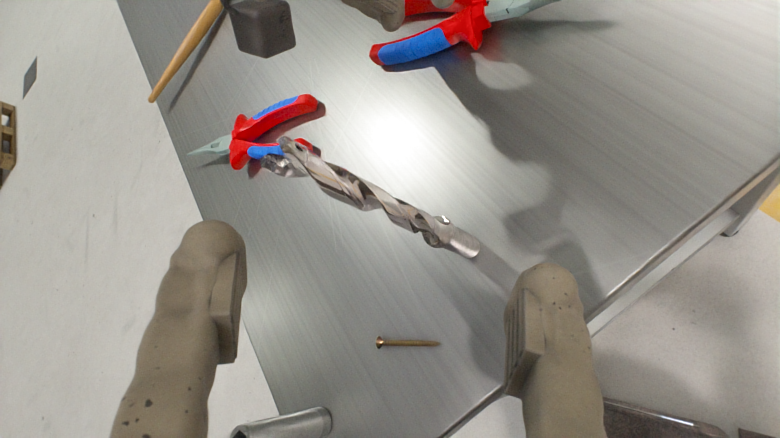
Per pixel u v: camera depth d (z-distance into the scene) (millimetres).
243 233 425
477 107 308
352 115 380
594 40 272
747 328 855
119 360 2166
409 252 309
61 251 2970
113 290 2395
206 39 583
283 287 373
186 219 2155
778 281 847
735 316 870
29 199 3675
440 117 325
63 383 2444
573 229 249
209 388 106
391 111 355
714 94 227
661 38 249
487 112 303
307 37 450
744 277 878
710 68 231
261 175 433
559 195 259
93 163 3060
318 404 319
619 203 239
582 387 106
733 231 842
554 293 130
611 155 248
